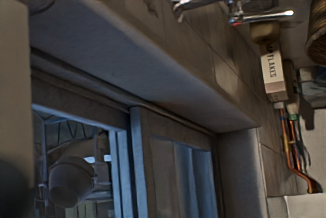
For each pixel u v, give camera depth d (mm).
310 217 1725
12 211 90
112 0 558
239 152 1448
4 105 368
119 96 884
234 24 794
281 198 1660
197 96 987
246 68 1429
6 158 95
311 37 1120
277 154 1753
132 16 609
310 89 1832
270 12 776
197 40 948
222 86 1087
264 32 1288
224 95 1029
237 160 1446
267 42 1337
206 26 1037
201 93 966
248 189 1421
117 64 738
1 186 90
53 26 577
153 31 714
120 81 828
